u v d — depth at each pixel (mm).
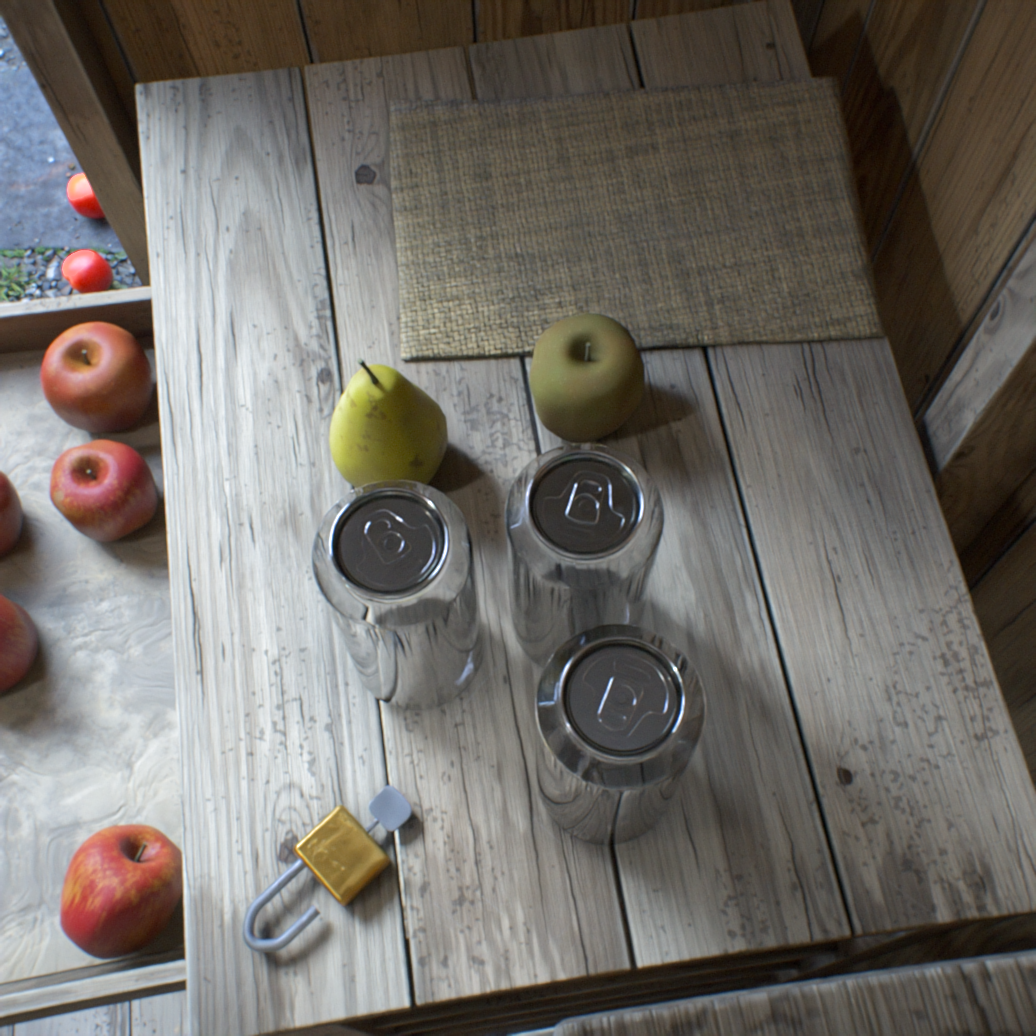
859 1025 164
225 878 691
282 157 873
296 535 766
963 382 733
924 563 753
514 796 705
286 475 782
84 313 1025
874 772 707
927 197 908
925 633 737
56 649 960
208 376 809
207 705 727
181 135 880
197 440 792
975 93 817
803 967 1181
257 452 788
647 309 819
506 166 863
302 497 776
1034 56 742
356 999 667
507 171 861
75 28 970
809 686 726
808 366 805
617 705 558
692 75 893
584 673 564
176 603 751
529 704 724
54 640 963
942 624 739
